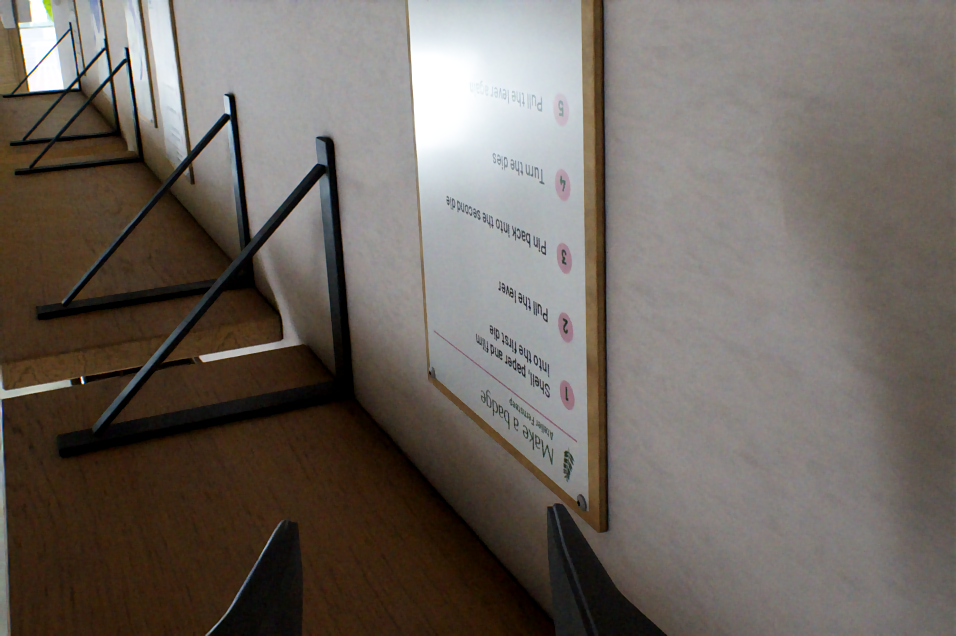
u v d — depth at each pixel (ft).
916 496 0.755
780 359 0.871
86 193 4.256
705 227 0.939
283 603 0.537
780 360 0.871
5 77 17.361
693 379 0.994
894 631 0.797
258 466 1.846
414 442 1.813
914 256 0.722
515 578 1.484
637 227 1.043
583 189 1.101
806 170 0.807
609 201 1.085
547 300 1.220
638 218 1.039
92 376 2.687
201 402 2.133
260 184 2.640
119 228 3.638
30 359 2.433
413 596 1.446
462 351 1.495
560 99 1.117
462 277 1.451
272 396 2.104
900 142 0.717
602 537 1.218
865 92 0.739
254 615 0.504
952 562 0.733
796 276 0.837
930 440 0.734
